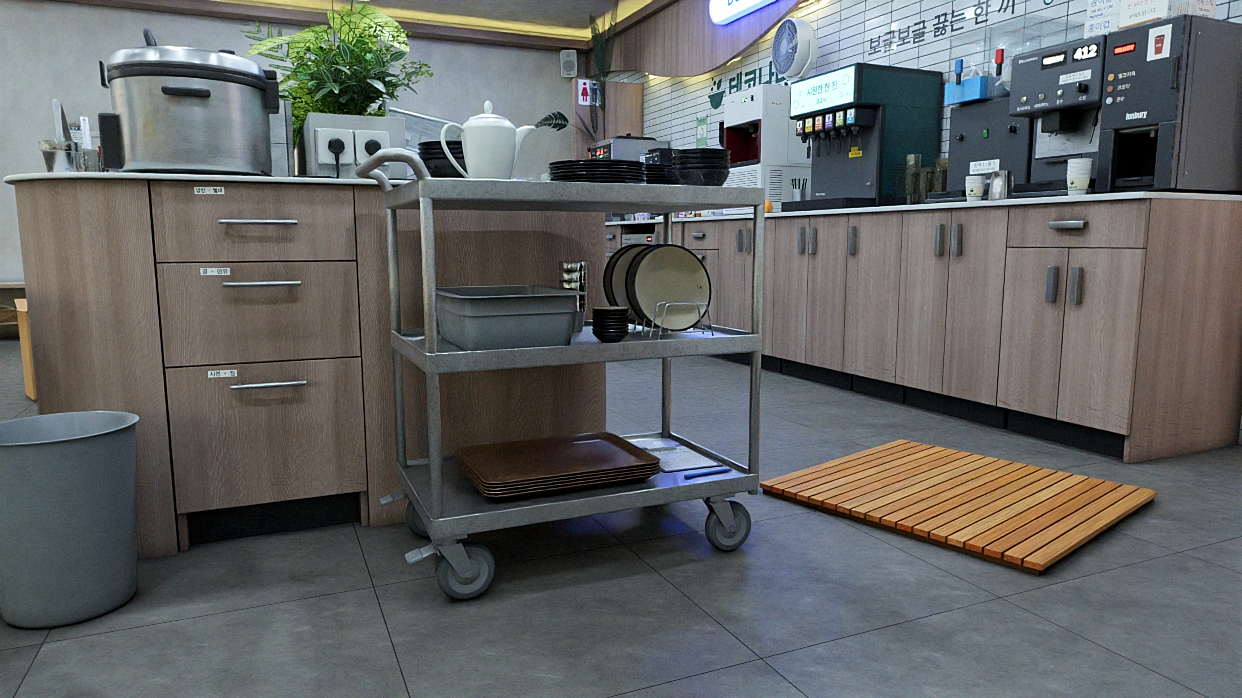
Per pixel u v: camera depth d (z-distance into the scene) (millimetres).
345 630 1538
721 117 6009
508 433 2214
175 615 1602
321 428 2010
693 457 2079
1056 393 2874
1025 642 1485
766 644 1480
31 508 1491
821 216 4018
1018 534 1942
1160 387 2688
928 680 1358
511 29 7663
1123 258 2621
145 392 1843
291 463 1991
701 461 2041
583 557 1890
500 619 1581
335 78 2213
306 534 2044
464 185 1521
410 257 2046
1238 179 2731
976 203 3121
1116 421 2675
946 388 3340
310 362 1979
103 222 1778
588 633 1524
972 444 2929
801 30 4665
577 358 1661
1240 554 1898
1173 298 2657
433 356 1537
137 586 1737
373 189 1989
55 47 6238
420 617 1590
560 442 2087
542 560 1873
